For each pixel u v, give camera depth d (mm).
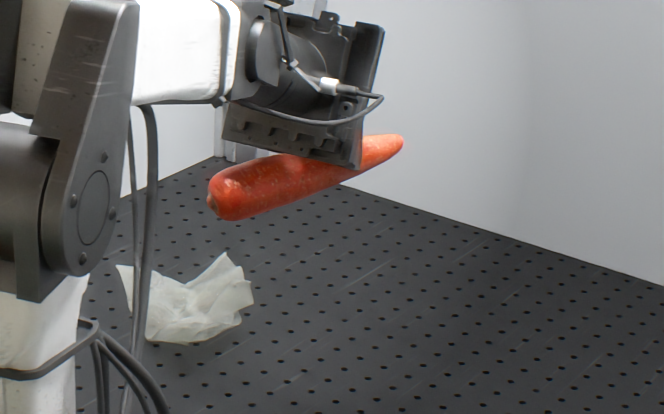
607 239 1467
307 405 1251
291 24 1058
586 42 1433
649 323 1364
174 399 1264
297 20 1056
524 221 1532
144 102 783
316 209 1626
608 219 1462
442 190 1595
